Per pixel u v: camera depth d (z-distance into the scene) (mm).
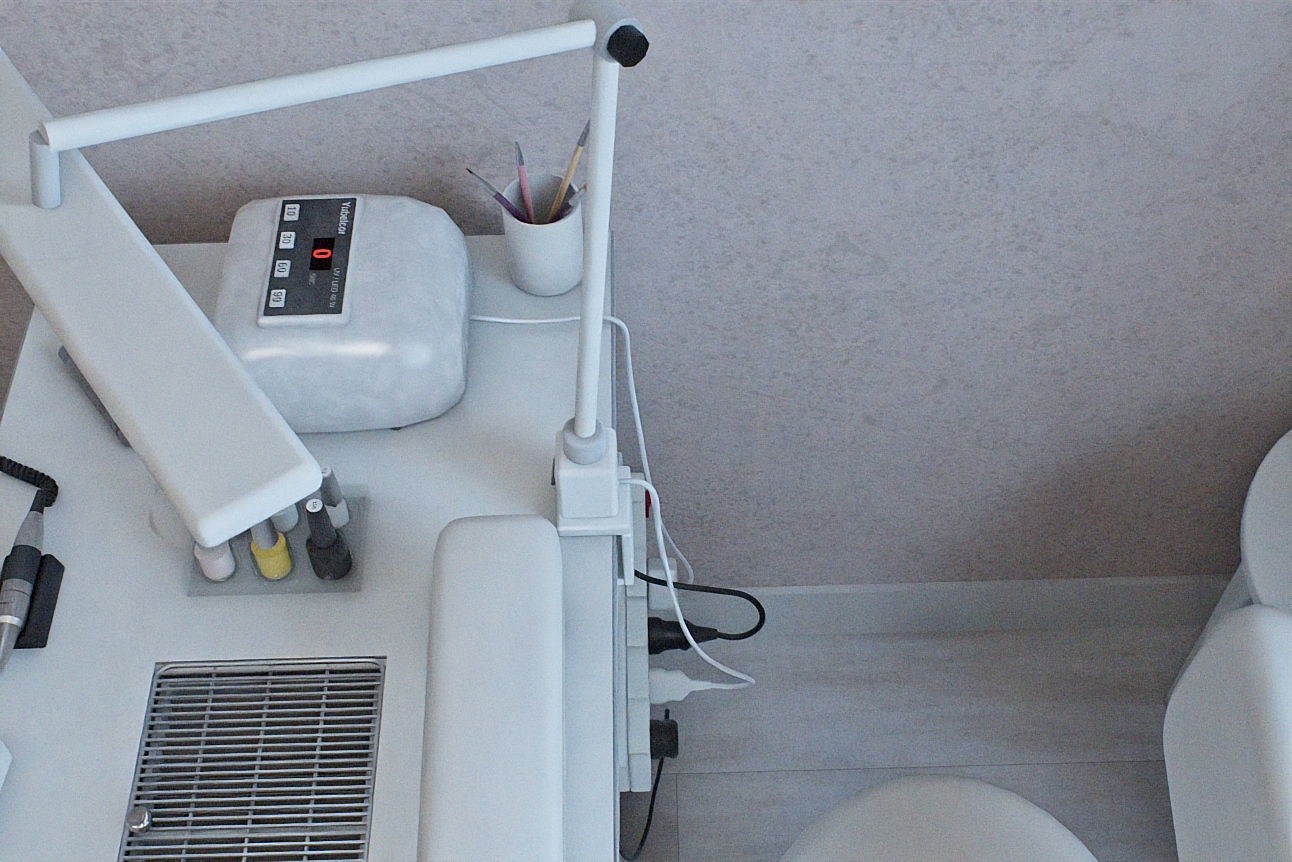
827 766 2006
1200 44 1404
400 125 1457
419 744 1168
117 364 743
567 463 1229
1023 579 2048
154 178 1500
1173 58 1415
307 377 1297
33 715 1189
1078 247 1593
